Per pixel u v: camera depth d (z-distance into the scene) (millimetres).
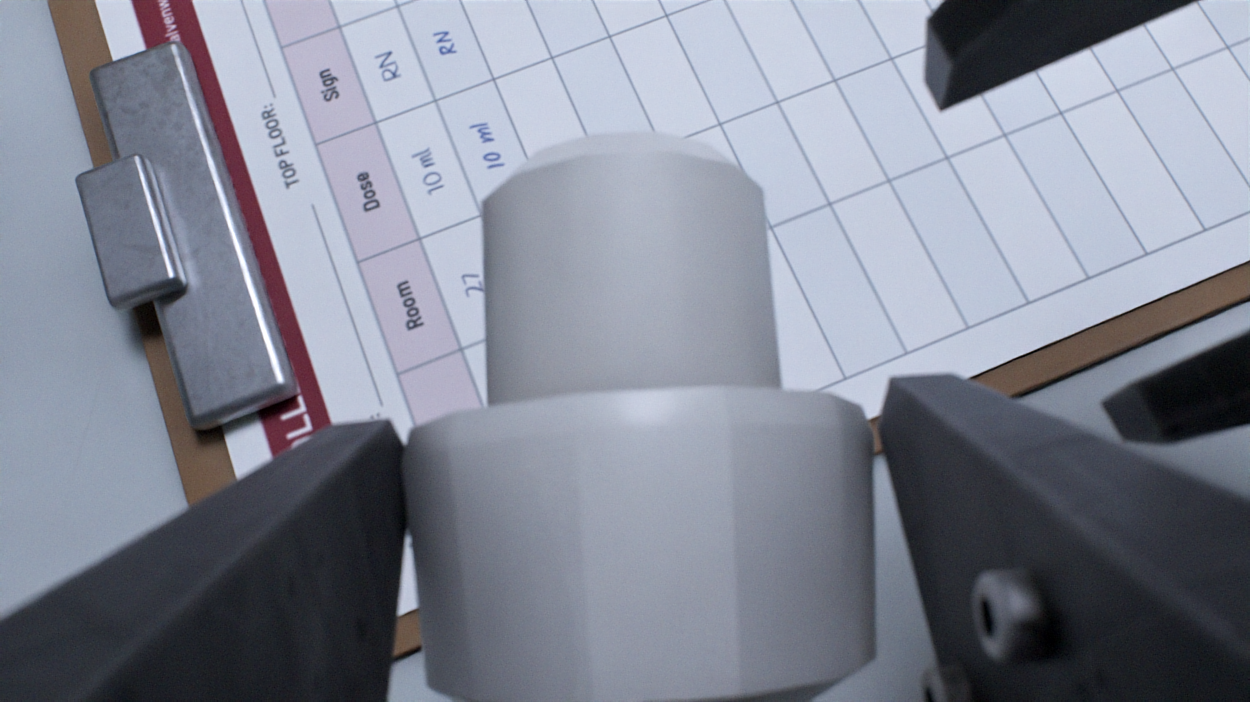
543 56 235
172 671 52
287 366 209
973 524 73
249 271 213
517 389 98
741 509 83
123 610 55
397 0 241
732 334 98
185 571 60
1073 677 57
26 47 244
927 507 86
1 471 213
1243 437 211
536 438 84
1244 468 209
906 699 197
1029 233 220
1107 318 214
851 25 236
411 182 227
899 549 205
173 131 223
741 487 83
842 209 223
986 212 222
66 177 233
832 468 89
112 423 216
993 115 229
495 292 105
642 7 239
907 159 226
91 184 213
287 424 211
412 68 235
